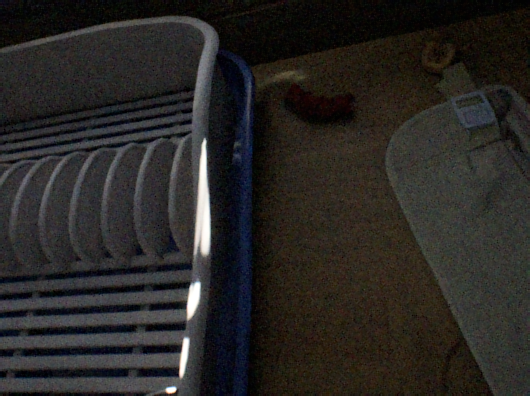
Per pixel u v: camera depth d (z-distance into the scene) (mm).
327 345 316
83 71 476
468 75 399
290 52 615
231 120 426
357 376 299
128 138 467
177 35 433
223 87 413
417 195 352
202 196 308
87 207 386
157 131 460
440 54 423
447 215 338
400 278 327
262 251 372
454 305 302
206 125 328
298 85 452
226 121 409
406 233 345
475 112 372
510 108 371
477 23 443
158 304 368
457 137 369
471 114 372
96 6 552
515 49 412
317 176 397
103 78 483
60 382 337
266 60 628
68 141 497
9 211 417
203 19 573
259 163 424
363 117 419
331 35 589
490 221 323
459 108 381
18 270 410
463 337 294
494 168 342
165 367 321
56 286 388
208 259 293
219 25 576
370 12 558
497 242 313
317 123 431
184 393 248
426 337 300
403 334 306
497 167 343
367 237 352
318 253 356
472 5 548
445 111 387
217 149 385
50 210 385
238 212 395
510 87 382
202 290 281
